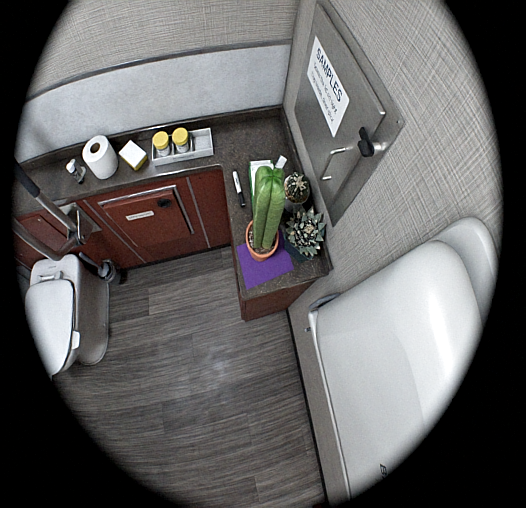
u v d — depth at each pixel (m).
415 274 0.281
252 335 1.450
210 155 0.924
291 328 1.424
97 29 0.586
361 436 0.417
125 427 1.175
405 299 0.283
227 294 1.541
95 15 0.555
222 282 1.570
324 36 0.550
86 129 0.825
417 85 0.329
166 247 1.408
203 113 0.937
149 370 1.321
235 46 0.755
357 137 0.487
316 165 0.714
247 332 1.455
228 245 1.657
